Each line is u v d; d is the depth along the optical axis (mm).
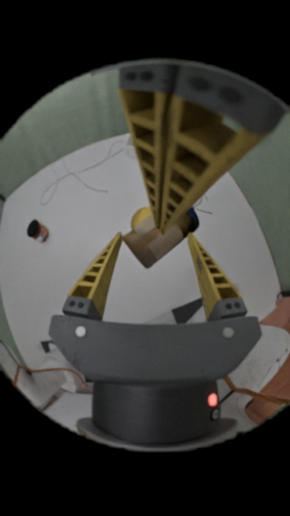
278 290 449
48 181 478
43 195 461
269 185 371
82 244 433
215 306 88
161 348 54
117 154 522
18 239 413
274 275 461
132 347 54
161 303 416
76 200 464
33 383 102
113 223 454
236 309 79
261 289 445
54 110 206
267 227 461
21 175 416
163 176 54
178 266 441
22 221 430
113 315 397
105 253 133
